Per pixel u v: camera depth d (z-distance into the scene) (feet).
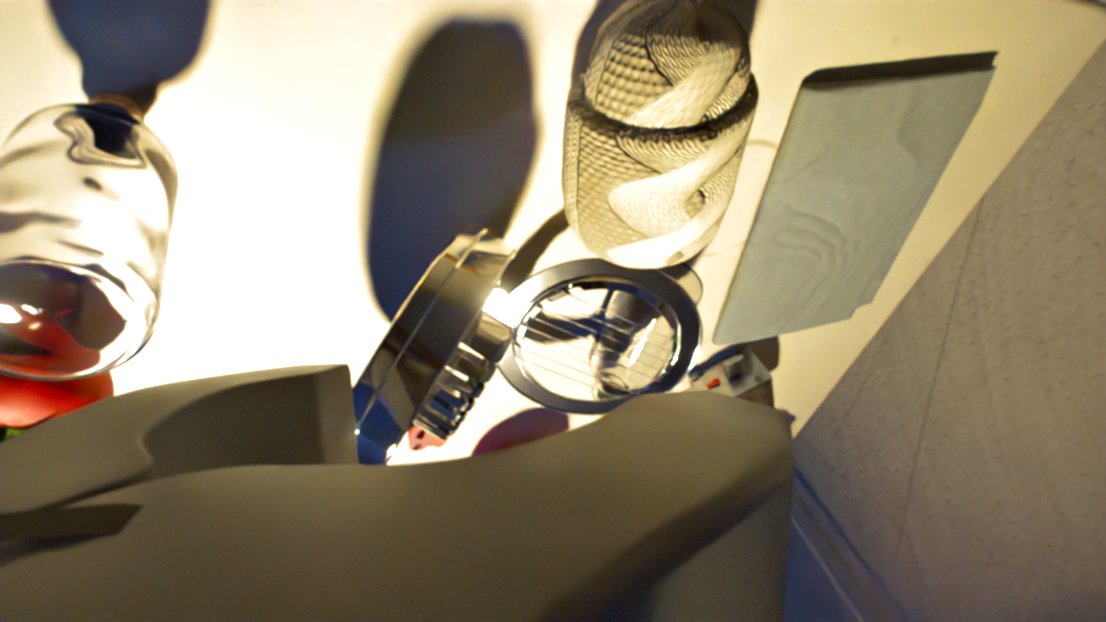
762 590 0.238
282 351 0.932
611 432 0.264
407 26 0.686
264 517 0.195
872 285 1.302
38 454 0.244
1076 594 1.376
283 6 0.635
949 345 1.616
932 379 1.660
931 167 1.087
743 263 1.116
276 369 0.439
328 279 0.873
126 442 0.255
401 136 0.769
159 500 0.207
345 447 0.470
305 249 0.830
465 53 0.727
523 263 0.972
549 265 0.993
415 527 0.188
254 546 0.180
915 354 1.701
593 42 0.769
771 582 0.250
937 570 1.662
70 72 0.613
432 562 0.171
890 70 0.955
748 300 1.175
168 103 0.660
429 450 1.214
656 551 0.178
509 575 0.164
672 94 0.648
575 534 0.183
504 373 1.041
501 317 0.966
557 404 1.086
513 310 0.957
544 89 0.789
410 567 0.168
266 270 0.831
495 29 0.720
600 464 0.229
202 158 0.708
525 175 0.865
